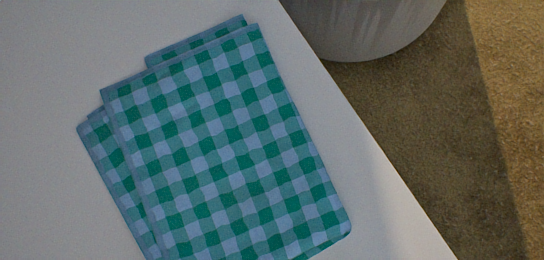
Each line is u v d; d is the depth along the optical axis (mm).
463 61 1621
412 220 773
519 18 1628
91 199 778
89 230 775
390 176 777
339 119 783
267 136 773
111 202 777
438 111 1612
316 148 780
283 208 767
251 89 776
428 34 1627
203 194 769
